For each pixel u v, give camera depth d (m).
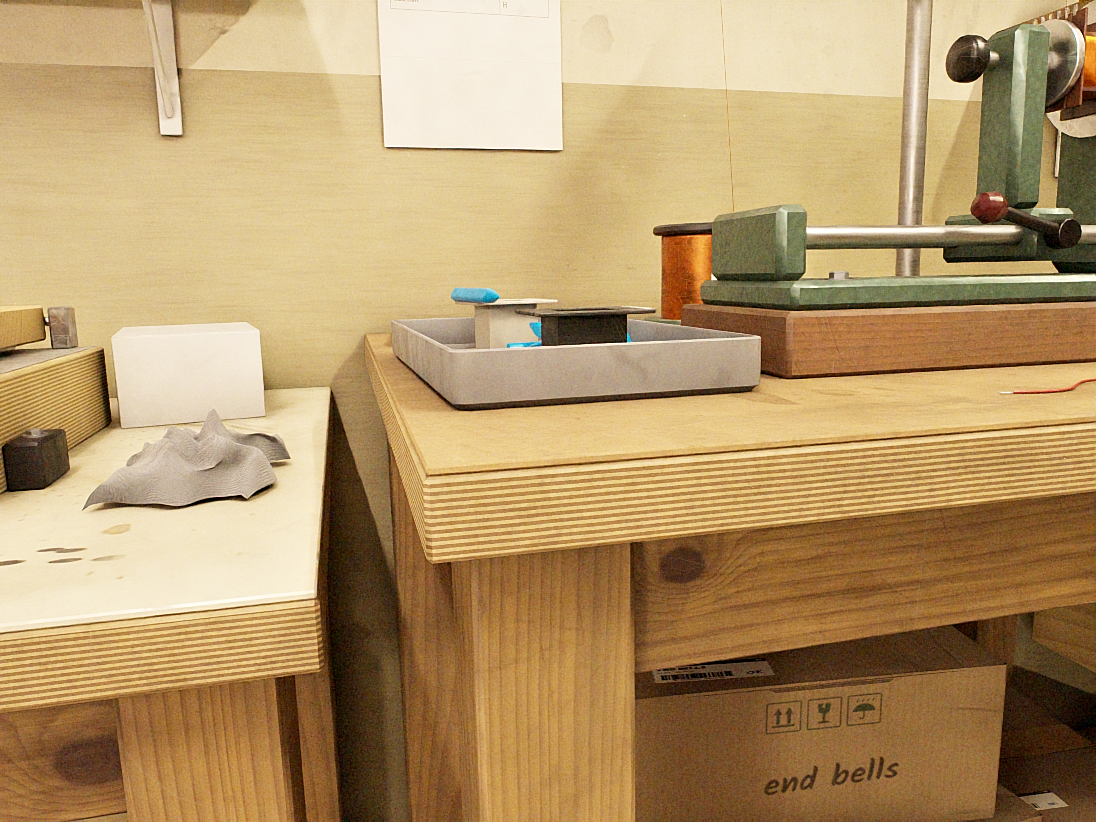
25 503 0.467
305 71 0.890
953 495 0.341
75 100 0.838
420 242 0.950
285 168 0.900
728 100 1.019
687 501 0.309
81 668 0.310
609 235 1.007
